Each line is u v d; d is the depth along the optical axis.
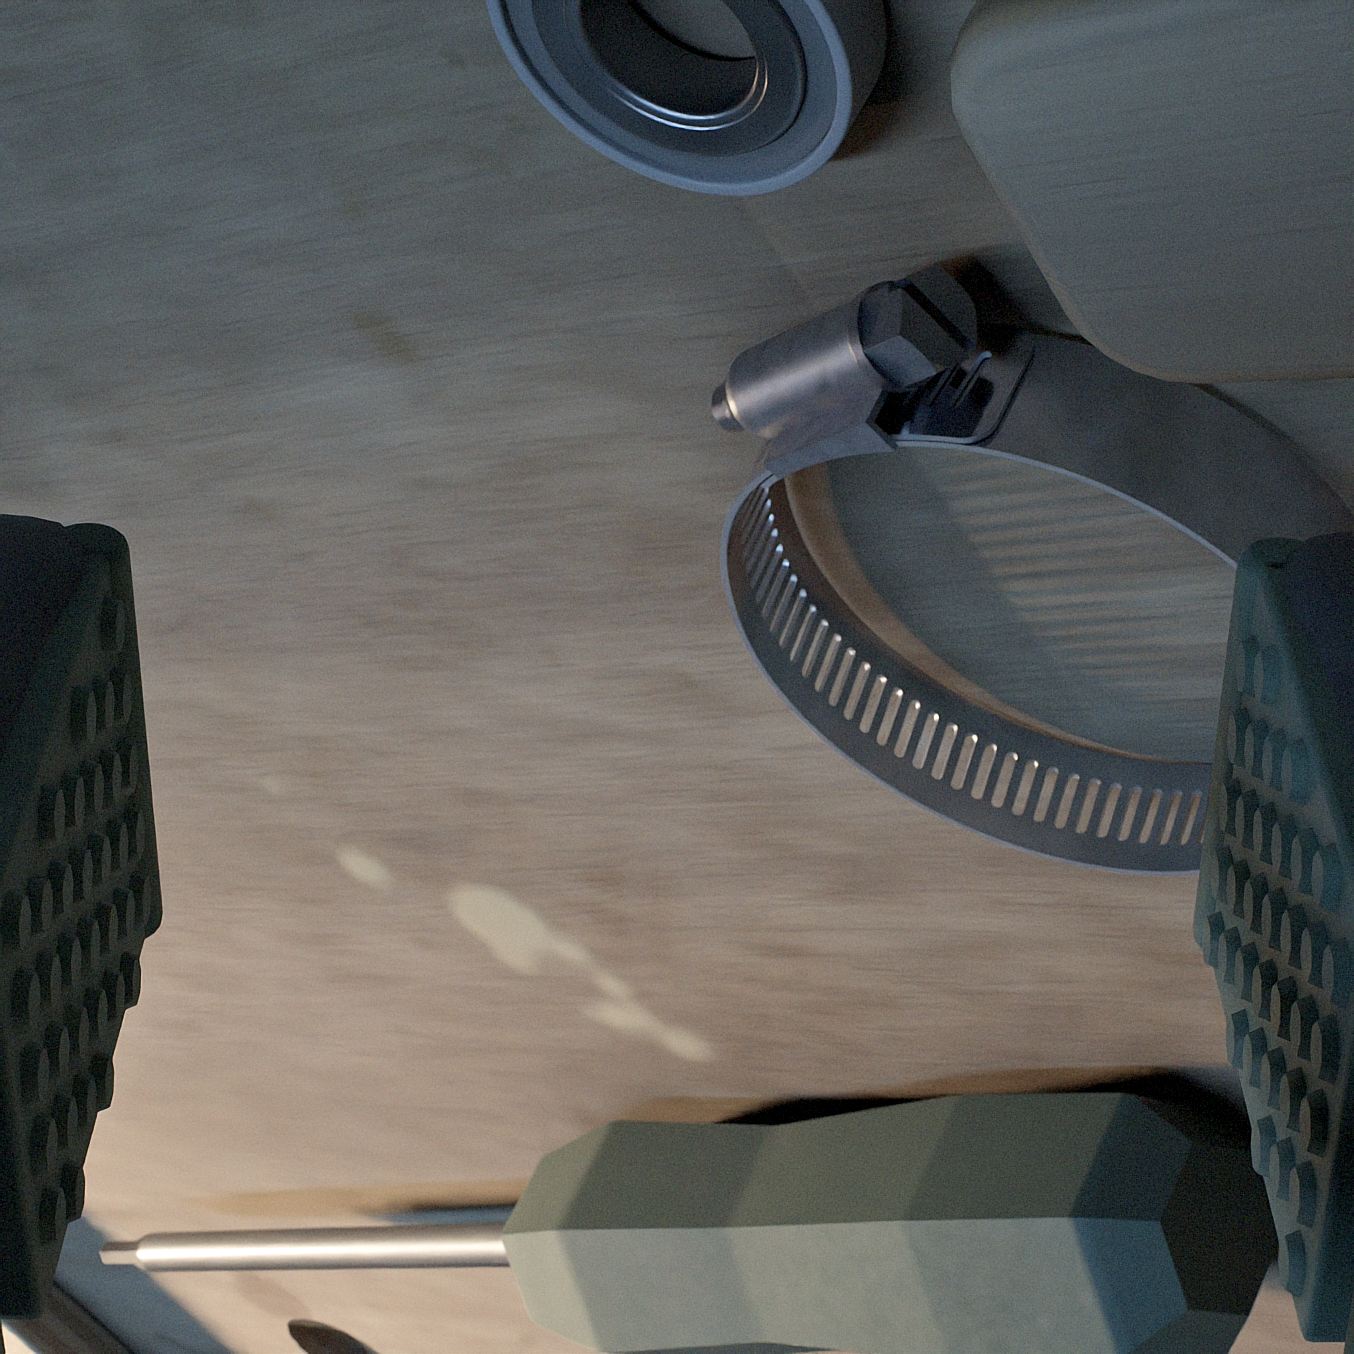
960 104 0.210
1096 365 0.278
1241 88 0.199
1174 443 0.275
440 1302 0.516
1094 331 0.221
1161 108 0.203
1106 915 0.349
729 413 0.292
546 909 0.401
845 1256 0.382
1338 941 0.149
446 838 0.397
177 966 0.459
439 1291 0.513
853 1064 0.399
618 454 0.322
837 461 0.308
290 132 0.304
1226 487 0.275
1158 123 0.204
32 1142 0.156
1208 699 0.313
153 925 0.184
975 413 0.276
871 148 0.274
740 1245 0.396
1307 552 0.169
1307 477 0.279
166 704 0.401
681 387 0.309
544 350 0.314
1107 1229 0.355
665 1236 0.404
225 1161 0.508
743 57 0.272
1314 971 0.153
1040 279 0.277
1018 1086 0.386
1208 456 0.275
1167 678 0.313
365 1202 0.497
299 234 0.316
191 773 0.412
